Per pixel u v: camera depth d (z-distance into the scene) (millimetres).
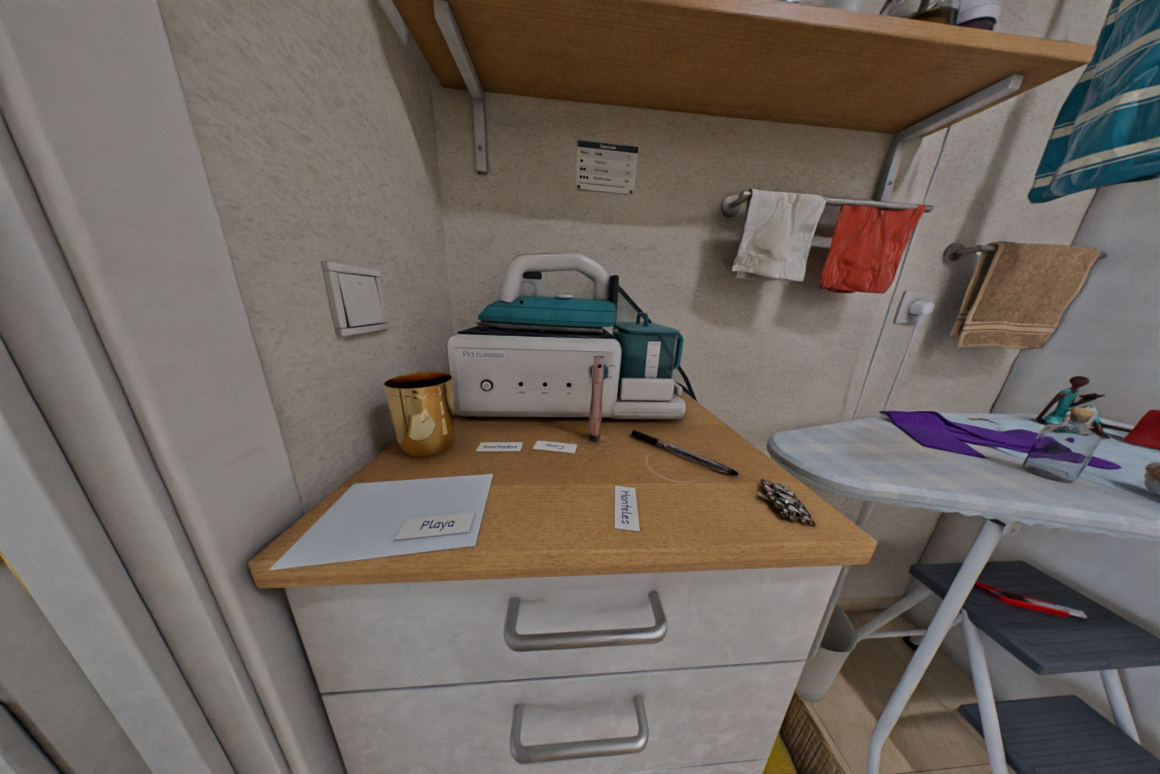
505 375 437
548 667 291
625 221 604
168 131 171
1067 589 648
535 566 232
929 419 512
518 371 437
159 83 167
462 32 405
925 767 676
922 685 825
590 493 302
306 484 283
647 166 578
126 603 187
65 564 170
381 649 266
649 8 361
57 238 140
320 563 211
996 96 455
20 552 178
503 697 299
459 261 602
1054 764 536
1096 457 422
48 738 334
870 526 911
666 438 433
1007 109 599
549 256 467
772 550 248
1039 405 733
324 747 296
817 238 644
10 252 135
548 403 455
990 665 807
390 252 409
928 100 495
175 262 175
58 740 340
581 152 561
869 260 588
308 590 240
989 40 393
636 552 236
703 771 371
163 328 171
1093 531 308
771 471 357
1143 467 407
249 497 219
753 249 558
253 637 225
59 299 142
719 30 386
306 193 276
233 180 216
